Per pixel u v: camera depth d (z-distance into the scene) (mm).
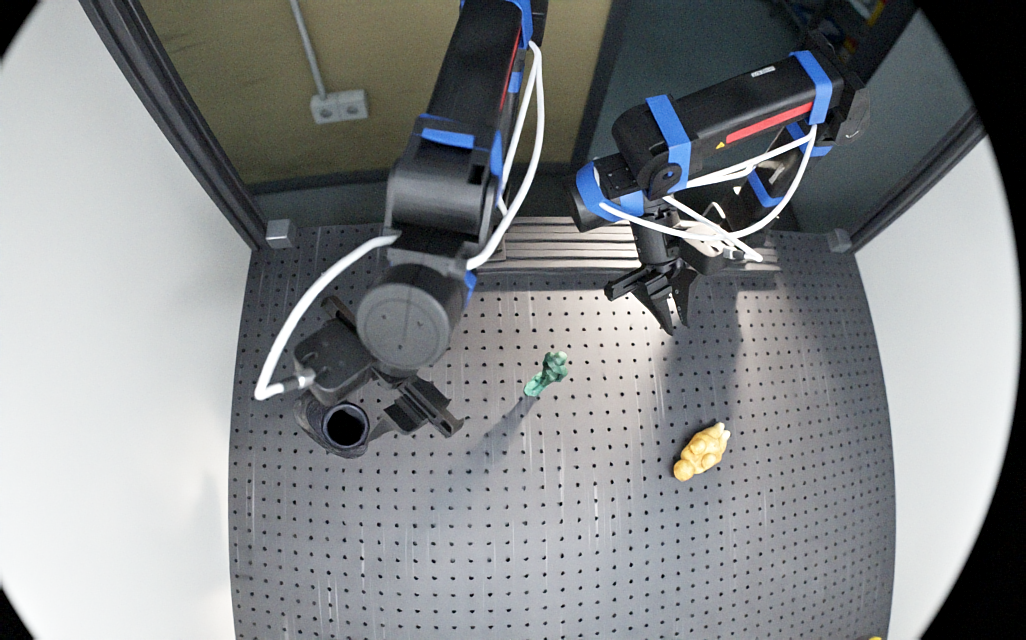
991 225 396
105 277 385
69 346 327
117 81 357
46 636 207
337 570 605
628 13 1052
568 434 676
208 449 594
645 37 2129
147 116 428
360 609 586
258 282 751
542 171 1763
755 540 614
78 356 340
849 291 761
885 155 1133
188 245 559
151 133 443
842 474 643
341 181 1740
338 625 576
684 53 2101
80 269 343
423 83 1317
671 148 384
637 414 686
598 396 695
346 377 330
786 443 666
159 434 476
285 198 1752
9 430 236
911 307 621
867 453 654
